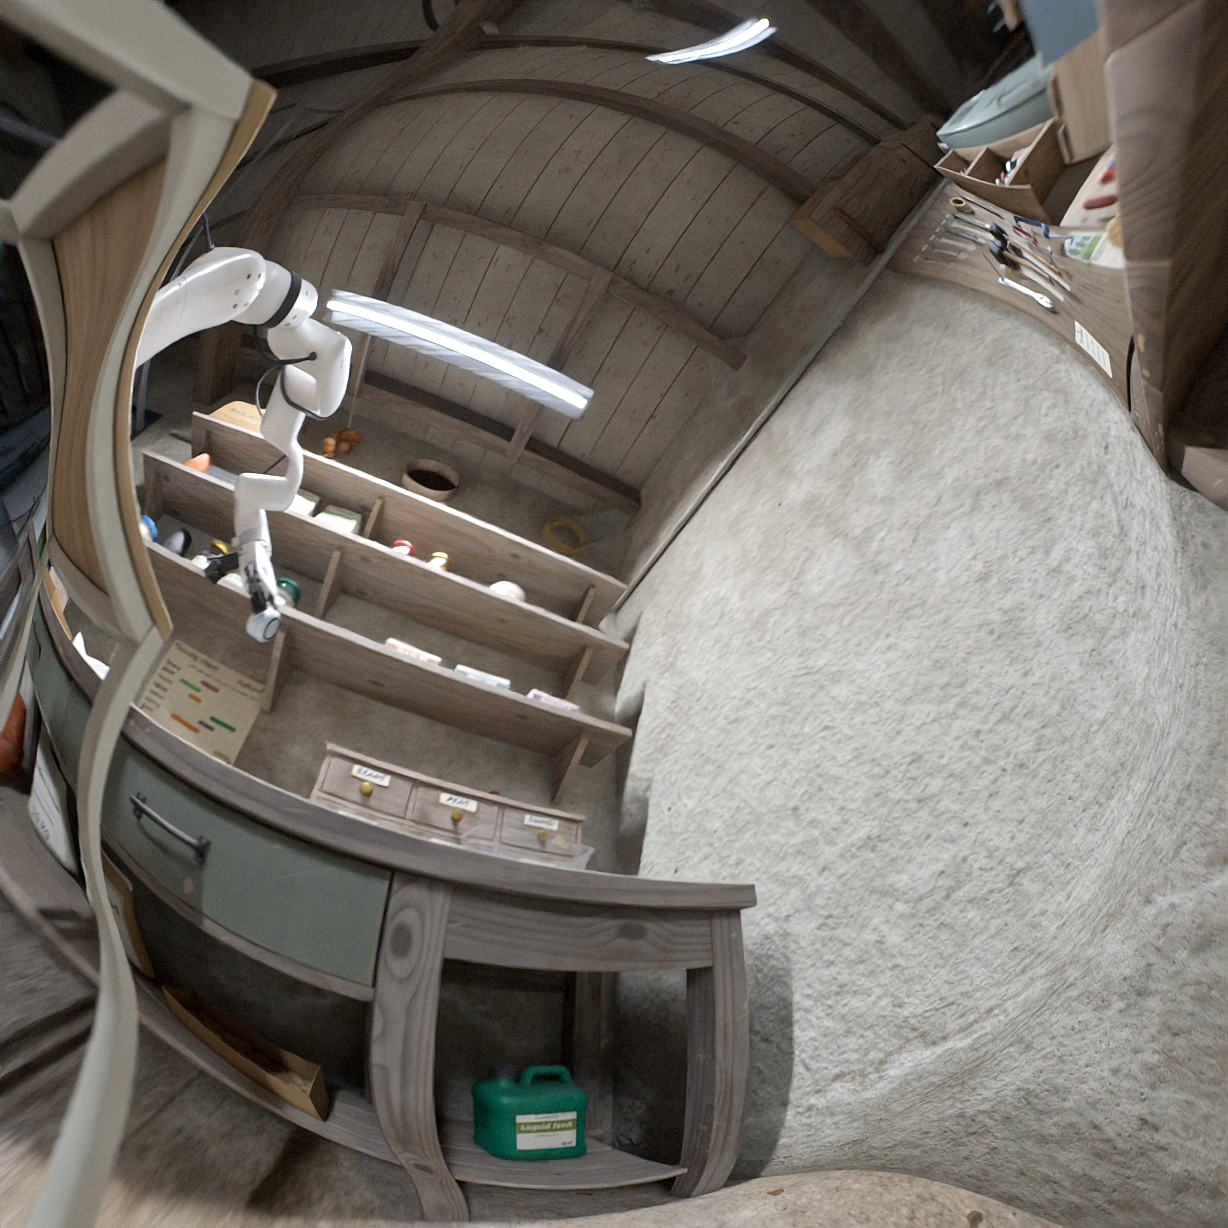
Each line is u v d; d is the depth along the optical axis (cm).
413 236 120.8
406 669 93.6
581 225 124.1
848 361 89.0
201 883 24.9
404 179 96.5
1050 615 34.6
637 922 49.0
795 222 91.6
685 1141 26.8
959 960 27.5
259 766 76.9
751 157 83.2
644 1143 41.0
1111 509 22.8
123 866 32.6
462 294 144.2
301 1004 47.5
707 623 114.7
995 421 46.5
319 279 126.3
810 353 103.0
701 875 79.0
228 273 18.3
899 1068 20.6
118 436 9.3
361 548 106.9
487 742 115.3
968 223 33.7
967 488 51.8
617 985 84.2
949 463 56.1
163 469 79.6
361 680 97.9
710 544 128.4
